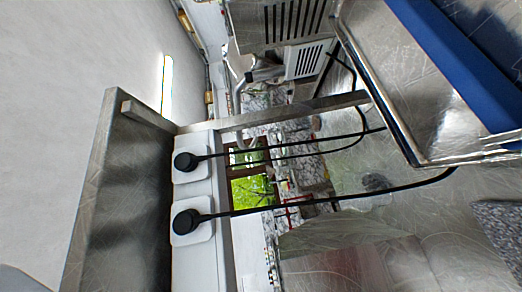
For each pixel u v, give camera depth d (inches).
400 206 13.68
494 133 4.24
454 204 9.51
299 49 17.14
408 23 5.82
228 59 25.58
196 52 123.71
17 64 26.03
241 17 12.41
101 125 8.54
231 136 112.16
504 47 4.33
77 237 6.57
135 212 8.94
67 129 30.95
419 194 11.66
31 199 24.55
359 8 9.12
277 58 24.46
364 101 14.08
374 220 17.85
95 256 6.65
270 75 20.81
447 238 10.32
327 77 21.87
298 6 12.42
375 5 8.04
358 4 9.13
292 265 12.71
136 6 60.52
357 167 19.06
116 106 9.12
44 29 30.58
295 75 21.13
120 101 9.46
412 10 5.63
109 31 45.66
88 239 6.55
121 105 9.48
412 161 7.38
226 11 101.16
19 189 23.58
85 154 33.16
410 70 6.97
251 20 12.77
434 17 5.37
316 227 19.68
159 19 76.17
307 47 17.09
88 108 35.63
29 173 24.89
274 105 114.74
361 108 16.13
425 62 6.32
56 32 32.47
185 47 102.57
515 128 3.88
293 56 17.92
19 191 23.55
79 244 6.46
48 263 24.93
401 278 11.86
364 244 12.80
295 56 17.98
